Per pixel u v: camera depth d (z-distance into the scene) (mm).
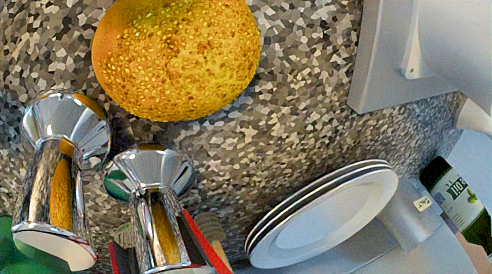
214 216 219
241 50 95
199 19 80
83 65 99
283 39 134
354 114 202
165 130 146
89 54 97
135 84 87
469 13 81
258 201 235
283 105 168
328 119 194
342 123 204
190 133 155
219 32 85
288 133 188
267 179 216
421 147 317
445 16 101
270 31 128
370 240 386
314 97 173
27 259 110
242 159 188
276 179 221
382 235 395
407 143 285
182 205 199
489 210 523
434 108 259
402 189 340
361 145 239
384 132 242
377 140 246
